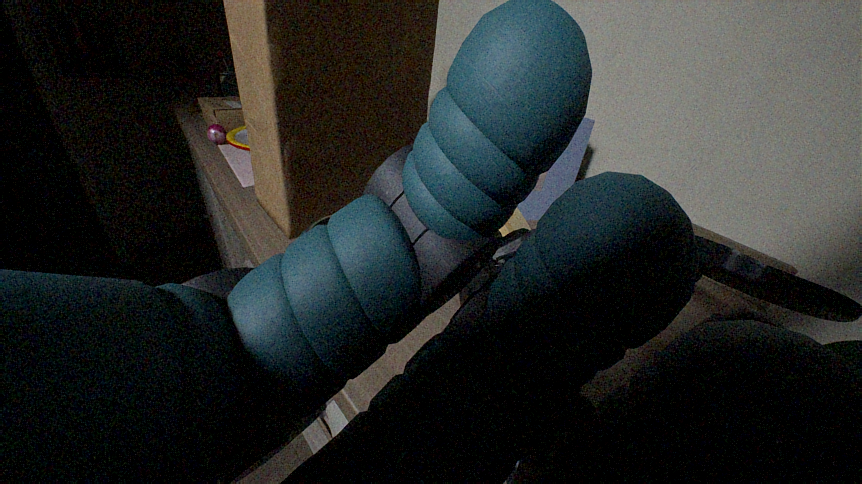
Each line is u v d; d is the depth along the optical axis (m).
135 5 1.013
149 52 1.109
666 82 0.370
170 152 1.323
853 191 0.262
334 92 0.270
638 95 0.400
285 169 0.256
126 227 1.260
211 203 0.769
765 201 0.325
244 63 0.258
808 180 0.289
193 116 0.668
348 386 0.169
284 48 0.214
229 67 1.416
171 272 1.311
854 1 0.226
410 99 0.370
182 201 1.449
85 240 1.353
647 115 0.399
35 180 1.115
